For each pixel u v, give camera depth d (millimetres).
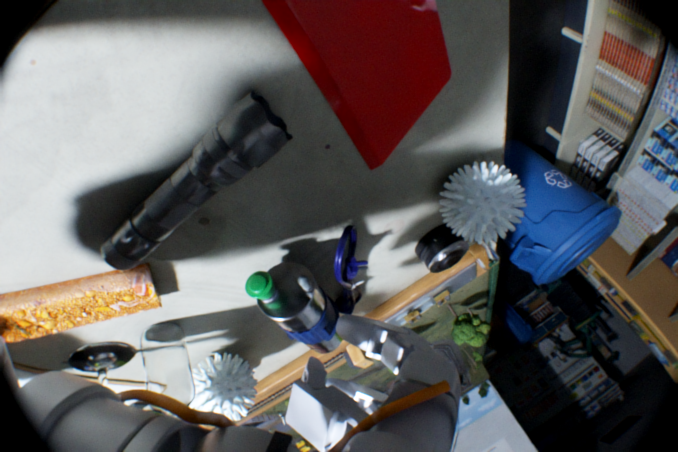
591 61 1406
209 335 336
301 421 182
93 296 210
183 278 256
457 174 300
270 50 163
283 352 458
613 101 1483
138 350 299
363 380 833
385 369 855
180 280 256
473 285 648
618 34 1225
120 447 94
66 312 207
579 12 1262
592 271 2295
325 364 518
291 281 268
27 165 143
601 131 1927
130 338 280
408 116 235
